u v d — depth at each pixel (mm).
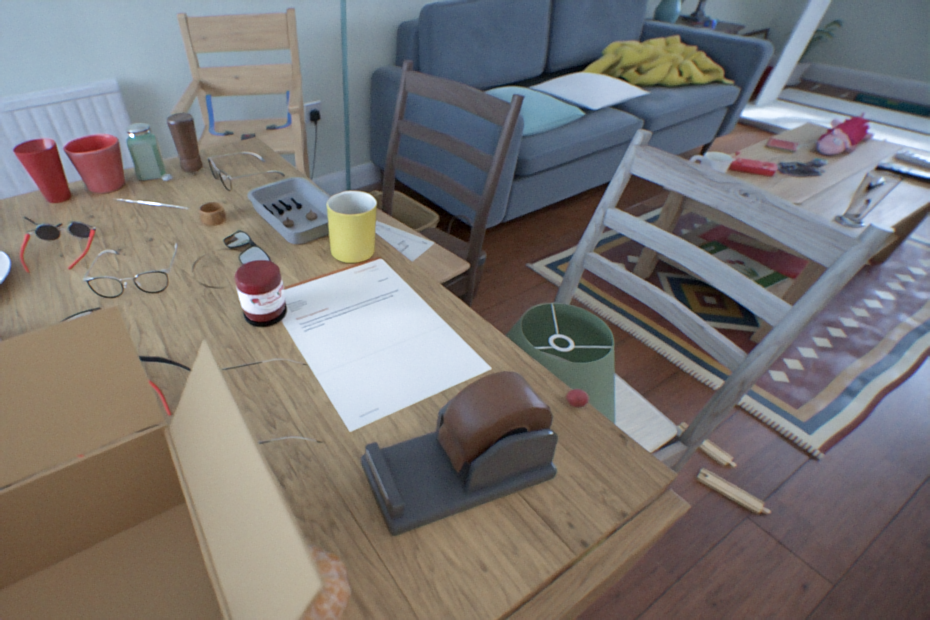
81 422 391
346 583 399
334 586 389
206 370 367
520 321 855
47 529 420
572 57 2506
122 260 842
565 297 1088
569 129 2033
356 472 523
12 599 431
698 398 1499
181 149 1024
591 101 2076
